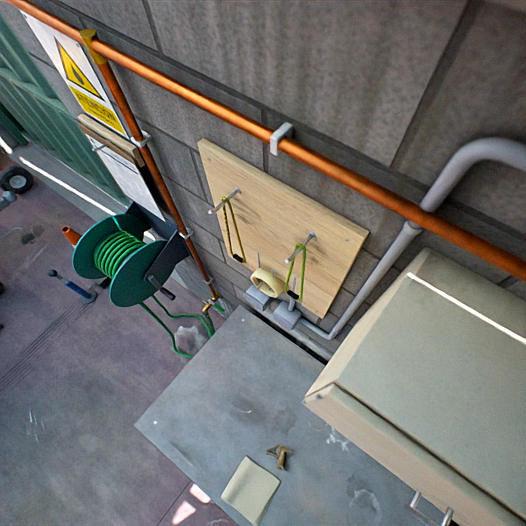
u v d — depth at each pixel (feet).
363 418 1.311
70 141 7.711
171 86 1.685
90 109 2.894
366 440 1.800
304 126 1.477
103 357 7.419
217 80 1.599
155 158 2.860
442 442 1.219
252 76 1.440
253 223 2.491
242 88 1.535
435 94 1.029
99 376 7.238
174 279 8.256
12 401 7.028
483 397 1.286
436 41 0.921
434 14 0.879
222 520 6.096
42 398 7.048
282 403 4.397
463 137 1.078
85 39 1.831
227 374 4.566
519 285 1.419
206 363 4.634
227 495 3.891
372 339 1.389
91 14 1.825
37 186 9.586
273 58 1.299
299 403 4.395
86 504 6.225
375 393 1.295
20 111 8.533
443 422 1.248
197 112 1.917
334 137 1.420
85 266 4.334
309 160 1.465
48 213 9.165
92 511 6.177
